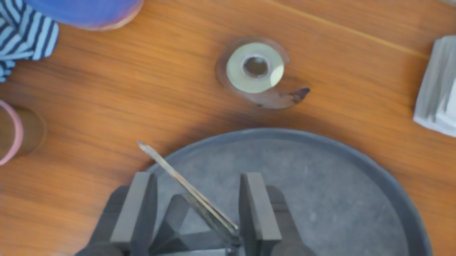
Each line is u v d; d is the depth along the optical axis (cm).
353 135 34.7
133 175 32.2
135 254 8.3
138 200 9.6
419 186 35.2
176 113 32.9
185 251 9.5
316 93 34.5
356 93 34.9
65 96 31.8
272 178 33.2
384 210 34.3
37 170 31.3
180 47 33.2
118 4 25.6
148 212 9.9
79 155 31.7
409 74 35.6
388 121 35.2
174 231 13.2
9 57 30.6
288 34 34.4
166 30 33.1
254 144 33.1
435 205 35.3
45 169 31.3
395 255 34.2
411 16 35.9
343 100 34.7
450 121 31.4
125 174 32.1
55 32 31.8
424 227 32.5
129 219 8.8
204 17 33.6
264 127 33.7
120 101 32.3
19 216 30.9
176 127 32.8
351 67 35.0
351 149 32.1
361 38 35.2
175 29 33.2
